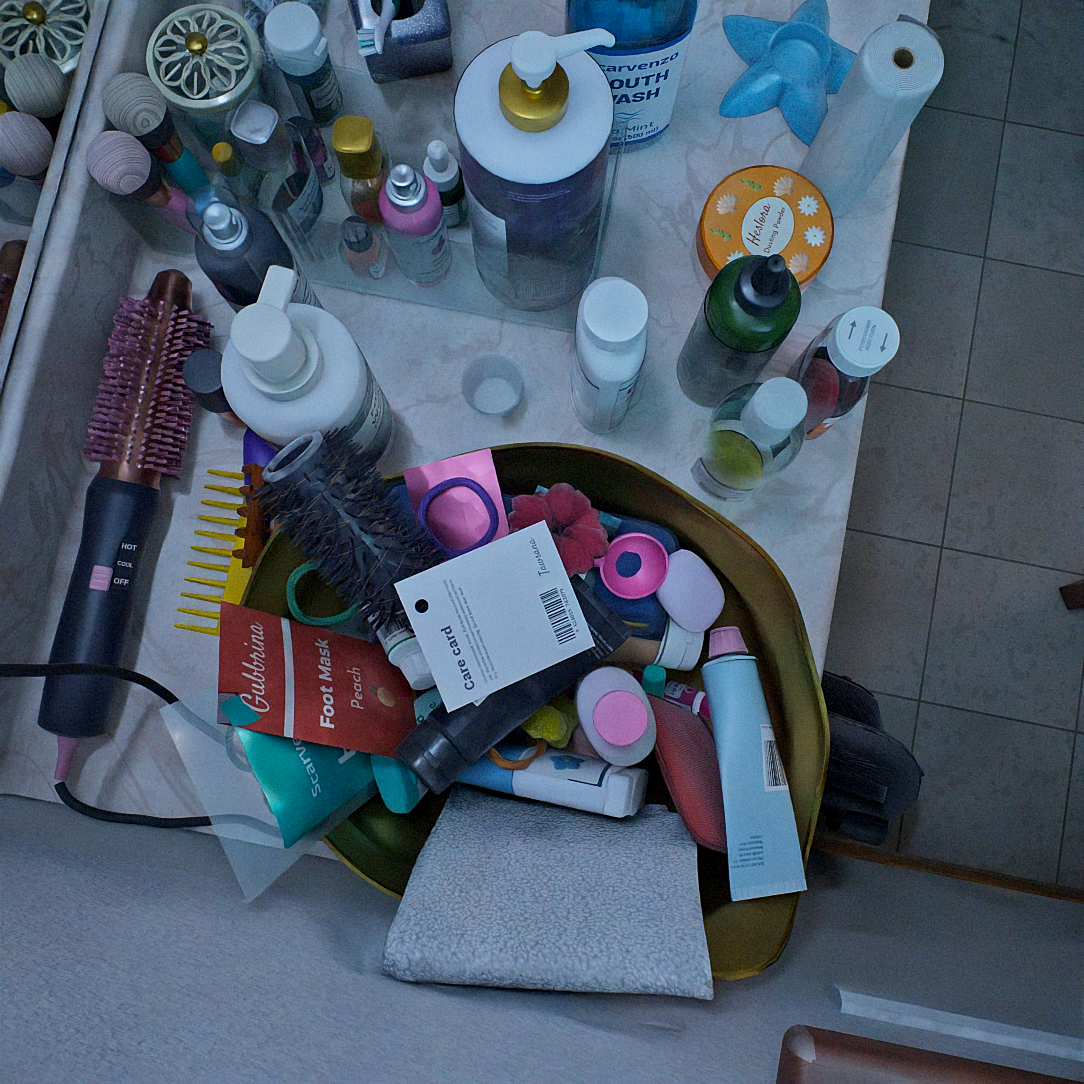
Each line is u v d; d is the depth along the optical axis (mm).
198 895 576
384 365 782
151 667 750
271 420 608
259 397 607
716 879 638
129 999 406
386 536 586
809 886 1080
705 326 648
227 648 593
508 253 681
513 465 655
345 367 613
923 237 1641
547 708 639
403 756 584
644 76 698
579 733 680
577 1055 443
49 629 749
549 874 575
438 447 774
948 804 1523
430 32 723
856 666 1550
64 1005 387
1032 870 1512
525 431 776
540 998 513
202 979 444
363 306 788
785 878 635
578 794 619
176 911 537
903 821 1520
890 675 1548
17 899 504
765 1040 517
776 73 787
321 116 786
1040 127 1668
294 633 630
